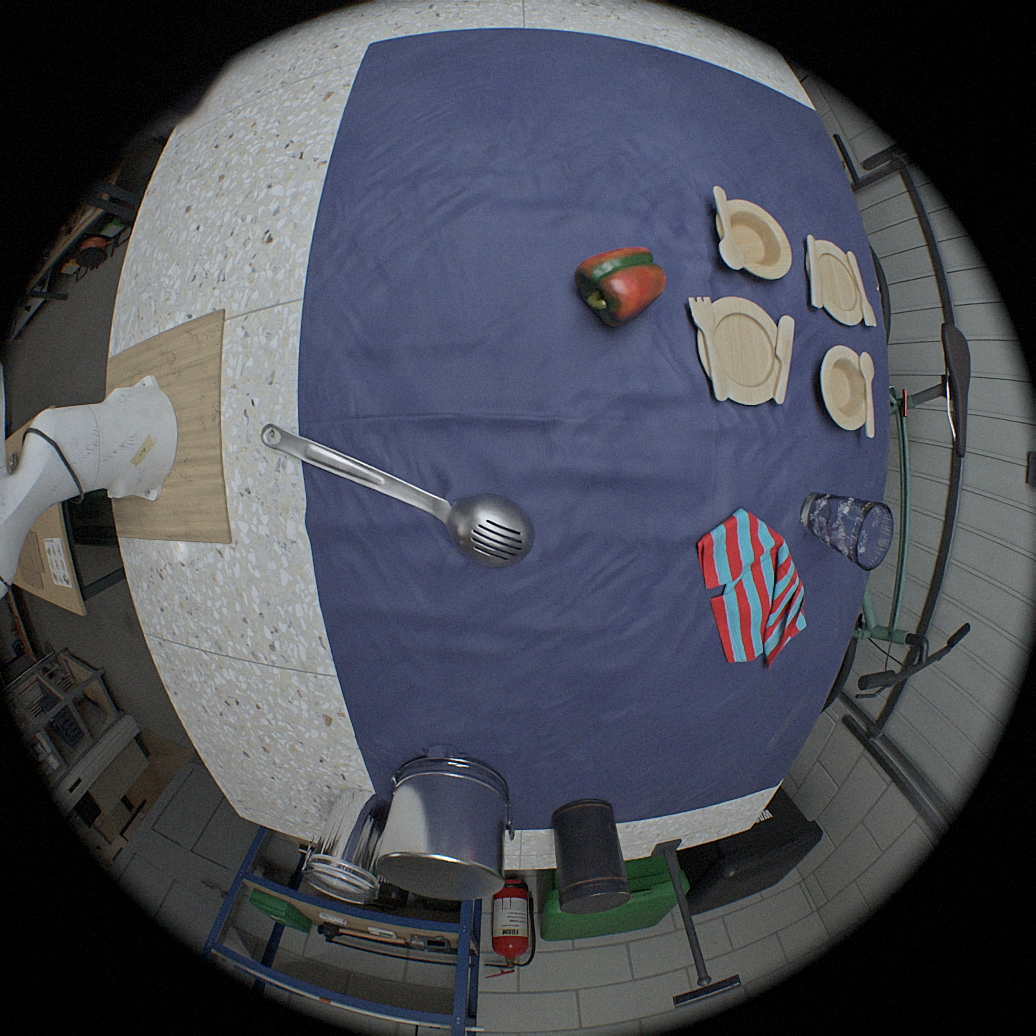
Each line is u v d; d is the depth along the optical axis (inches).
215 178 12.10
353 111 11.69
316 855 15.51
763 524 16.95
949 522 25.87
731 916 32.54
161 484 16.28
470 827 15.63
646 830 23.34
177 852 32.70
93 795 38.85
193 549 17.68
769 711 20.37
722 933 29.51
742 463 16.55
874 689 37.52
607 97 11.64
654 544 17.39
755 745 21.17
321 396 15.89
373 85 11.07
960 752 15.59
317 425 16.19
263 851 42.01
